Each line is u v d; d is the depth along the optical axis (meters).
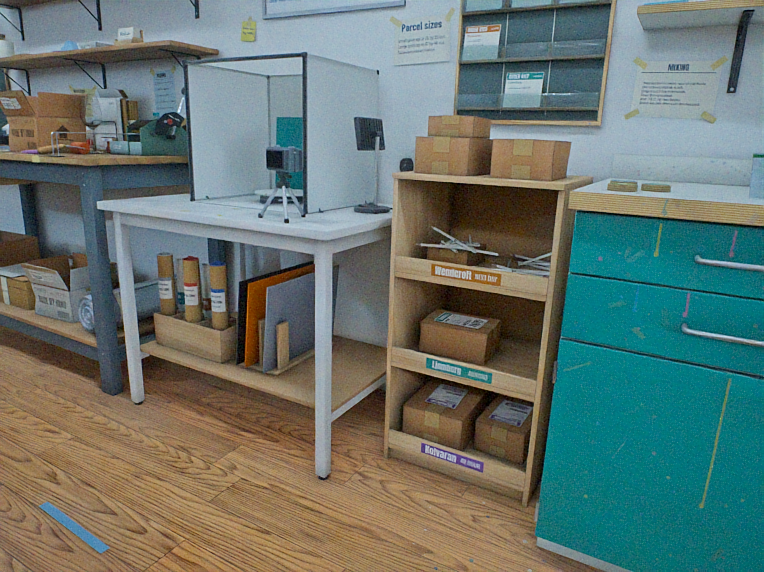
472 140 1.406
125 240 1.845
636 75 1.524
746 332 0.980
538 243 1.740
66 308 2.254
